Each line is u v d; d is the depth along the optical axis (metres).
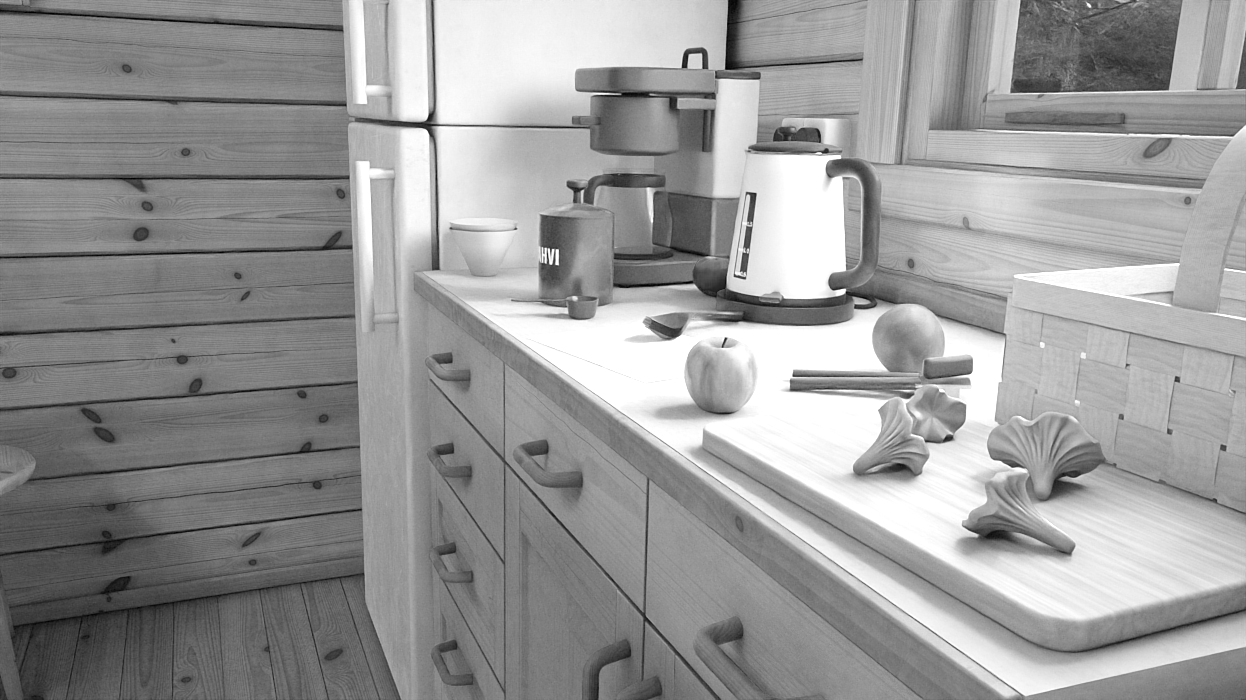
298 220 2.406
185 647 2.279
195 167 2.301
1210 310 0.720
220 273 2.368
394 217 1.725
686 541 0.826
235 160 2.328
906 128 1.439
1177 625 0.547
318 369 2.498
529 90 1.711
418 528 1.806
